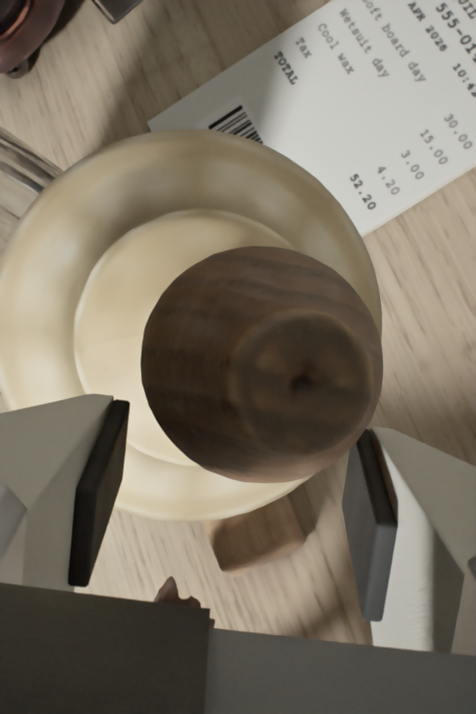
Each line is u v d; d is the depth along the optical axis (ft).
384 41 1.610
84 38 1.818
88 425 0.411
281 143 1.618
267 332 0.352
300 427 0.355
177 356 0.397
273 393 0.354
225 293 0.392
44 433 0.387
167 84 1.732
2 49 1.805
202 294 0.403
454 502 0.357
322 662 0.197
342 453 0.412
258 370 0.353
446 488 0.377
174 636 0.185
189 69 1.727
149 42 1.769
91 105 1.771
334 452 0.396
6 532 0.243
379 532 0.382
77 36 1.825
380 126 1.571
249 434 0.355
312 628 1.406
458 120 1.533
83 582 0.387
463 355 1.443
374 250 1.530
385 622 0.383
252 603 1.442
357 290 0.850
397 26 1.610
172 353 0.402
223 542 1.419
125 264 0.688
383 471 0.431
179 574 1.488
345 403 0.356
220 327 0.377
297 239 0.792
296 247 0.765
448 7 1.591
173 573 1.491
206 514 0.861
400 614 0.357
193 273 0.427
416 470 0.401
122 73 1.769
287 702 0.183
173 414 0.408
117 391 0.689
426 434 1.429
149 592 1.495
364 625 1.384
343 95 1.607
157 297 0.675
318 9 1.666
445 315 1.468
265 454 0.372
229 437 0.379
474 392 1.424
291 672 0.192
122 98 1.754
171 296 0.426
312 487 1.461
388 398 1.461
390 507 0.397
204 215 0.696
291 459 0.376
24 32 1.800
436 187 1.517
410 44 1.594
